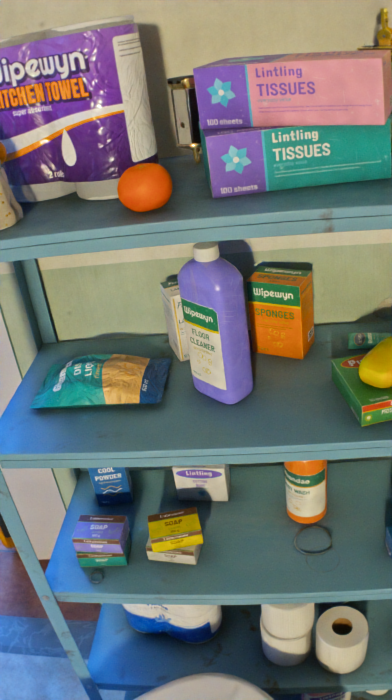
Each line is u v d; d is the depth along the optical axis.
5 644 1.808
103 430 0.896
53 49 0.686
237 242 1.033
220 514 1.155
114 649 1.269
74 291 1.112
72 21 0.867
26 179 0.801
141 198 0.682
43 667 1.730
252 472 1.245
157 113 0.933
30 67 0.717
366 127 0.683
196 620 1.207
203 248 0.818
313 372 0.953
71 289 1.111
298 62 0.639
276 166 0.703
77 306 1.128
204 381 0.921
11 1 0.855
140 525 1.157
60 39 0.675
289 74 0.650
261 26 0.847
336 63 0.625
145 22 0.860
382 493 1.139
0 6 0.860
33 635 1.832
